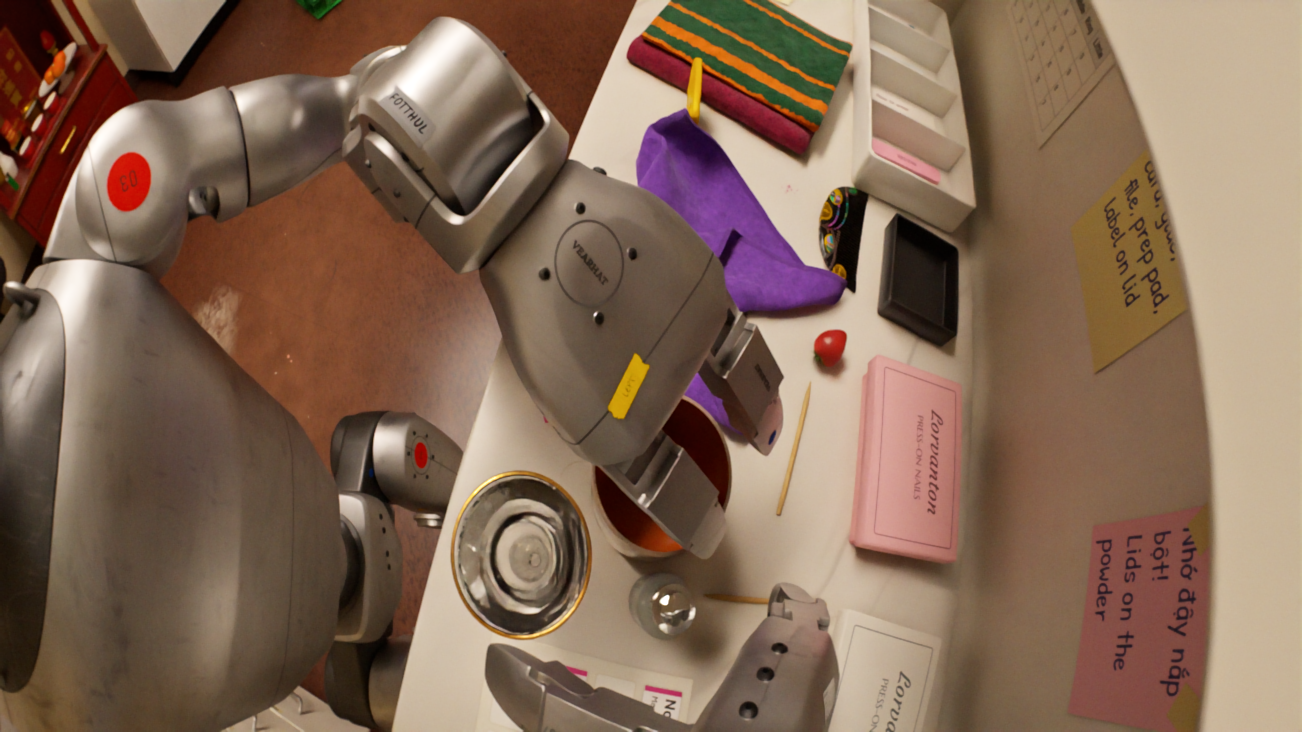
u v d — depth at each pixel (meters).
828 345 0.383
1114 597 0.203
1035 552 0.285
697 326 0.196
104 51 0.964
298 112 0.232
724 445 0.290
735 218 0.430
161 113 0.162
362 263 1.327
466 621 0.315
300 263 1.301
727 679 0.155
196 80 1.466
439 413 1.239
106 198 0.139
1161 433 0.197
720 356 0.222
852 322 0.419
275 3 1.626
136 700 0.119
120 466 0.134
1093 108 0.286
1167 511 0.181
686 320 0.193
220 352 0.221
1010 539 0.316
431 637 0.308
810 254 0.433
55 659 0.085
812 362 0.402
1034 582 0.278
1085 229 0.291
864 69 0.473
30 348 0.101
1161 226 0.212
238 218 1.315
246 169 0.214
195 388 0.187
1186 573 0.156
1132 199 0.241
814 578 0.353
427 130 0.140
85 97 0.952
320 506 0.329
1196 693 0.125
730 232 0.403
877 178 0.441
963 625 0.340
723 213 0.429
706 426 0.305
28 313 0.105
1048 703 0.227
